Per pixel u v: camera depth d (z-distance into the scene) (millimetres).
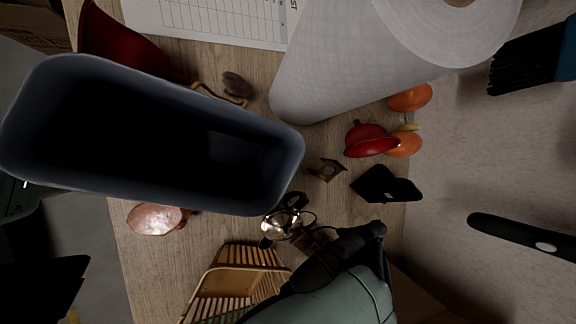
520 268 247
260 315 85
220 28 243
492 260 276
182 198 142
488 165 272
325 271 104
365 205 379
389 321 95
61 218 903
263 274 314
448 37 81
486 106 270
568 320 212
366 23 74
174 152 246
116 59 161
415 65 84
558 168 211
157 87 126
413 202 401
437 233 354
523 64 197
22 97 102
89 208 932
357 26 78
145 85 125
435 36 79
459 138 307
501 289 268
